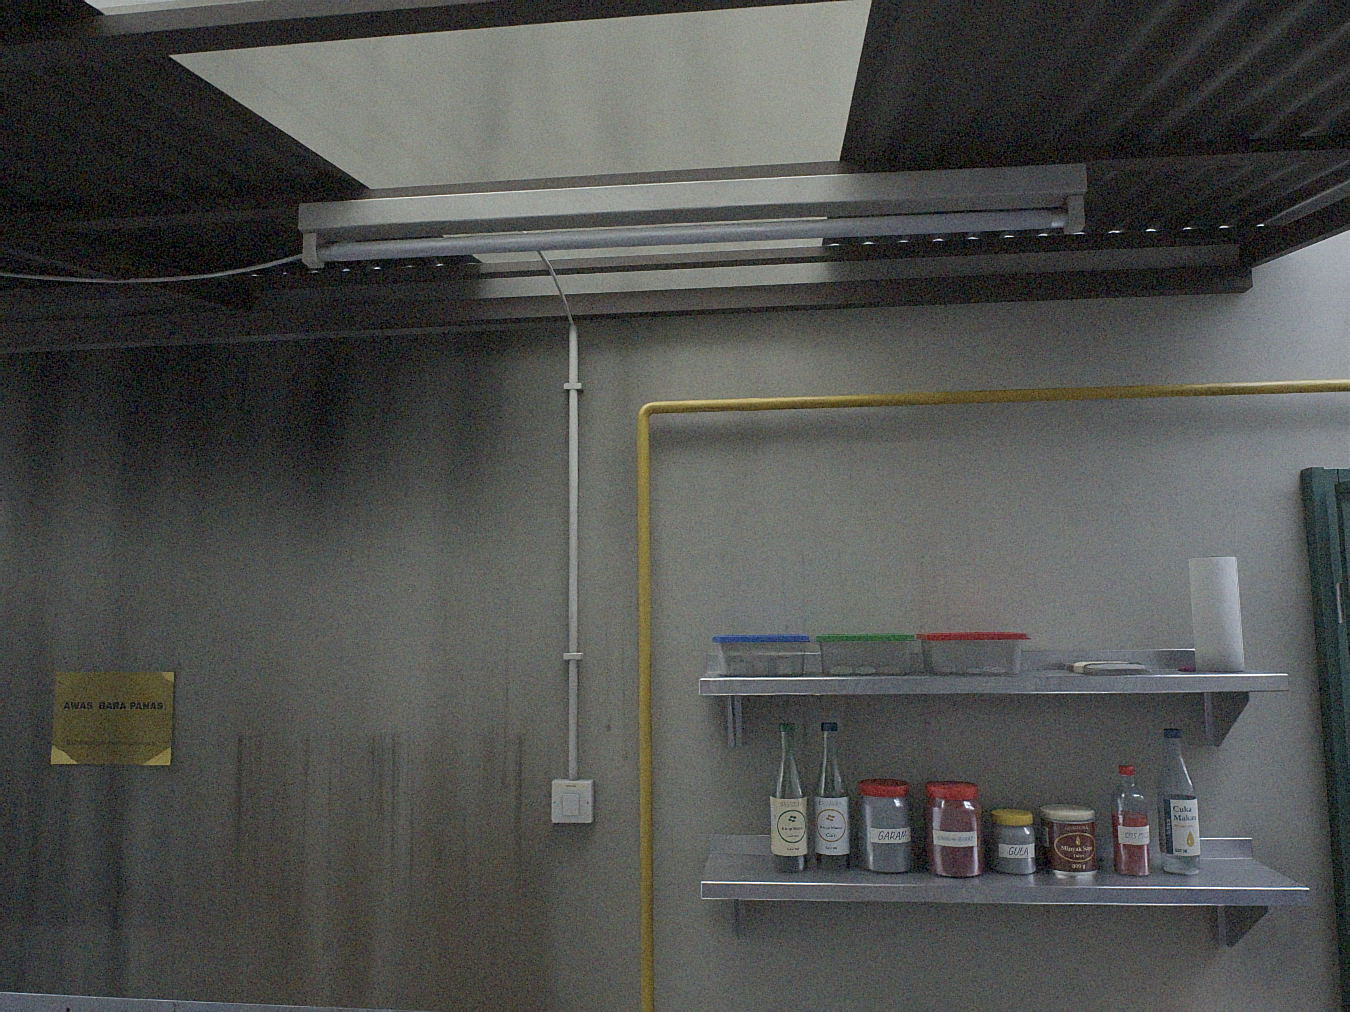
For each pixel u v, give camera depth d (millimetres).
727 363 2175
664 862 2068
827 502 2117
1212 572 1884
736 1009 2019
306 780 2171
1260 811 1954
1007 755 2018
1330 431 2021
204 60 2404
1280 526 2011
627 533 2156
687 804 2077
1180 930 1945
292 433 2268
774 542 2120
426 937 2104
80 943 2182
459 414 2229
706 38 2268
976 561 2069
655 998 2039
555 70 2299
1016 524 2069
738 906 2022
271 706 2199
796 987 2011
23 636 2284
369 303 2283
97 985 2167
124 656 2251
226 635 2230
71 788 2225
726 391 2168
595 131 2271
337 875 2136
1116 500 2052
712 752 2083
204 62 2404
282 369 2288
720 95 2248
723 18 2269
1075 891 1768
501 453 2208
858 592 2088
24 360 2359
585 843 2091
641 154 2252
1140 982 1942
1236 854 1944
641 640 2085
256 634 2222
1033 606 2046
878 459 2116
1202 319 2075
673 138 2249
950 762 2029
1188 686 1806
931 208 1505
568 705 2128
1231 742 1974
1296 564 1999
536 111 2293
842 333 2155
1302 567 1997
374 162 2323
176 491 2283
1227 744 1975
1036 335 2109
